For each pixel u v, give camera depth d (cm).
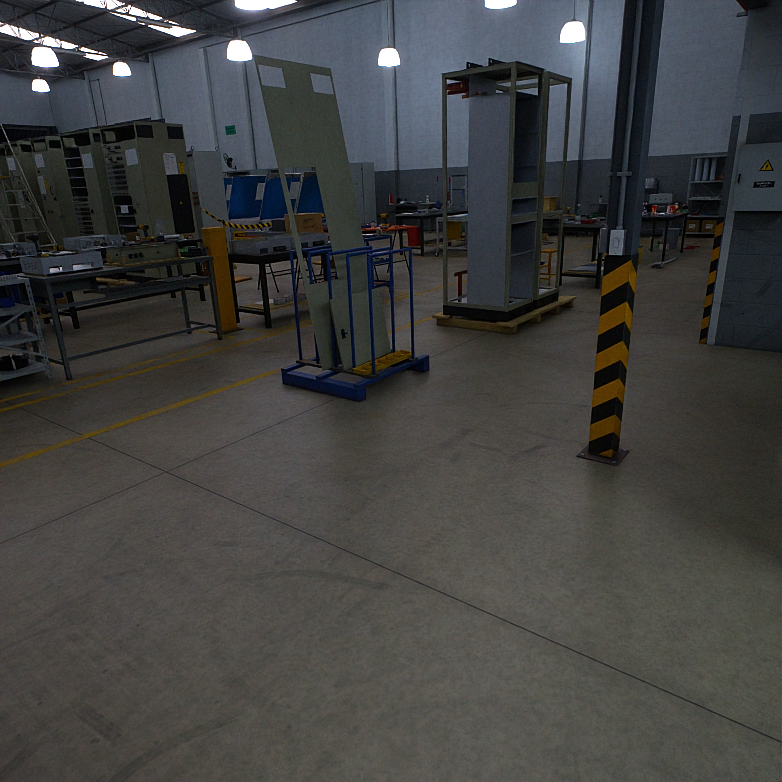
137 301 851.0
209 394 450.9
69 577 241.0
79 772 159.5
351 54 1878.5
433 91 1746.3
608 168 1517.1
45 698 183.4
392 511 280.3
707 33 1313.5
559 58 1511.9
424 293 829.6
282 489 304.7
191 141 2463.9
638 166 271.7
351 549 252.3
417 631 204.8
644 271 945.4
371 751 162.2
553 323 630.7
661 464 315.9
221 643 202.8
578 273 831.7
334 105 456.9
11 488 316.7
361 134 1943.4
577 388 434.1
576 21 1370.7
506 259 573.3
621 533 256.4
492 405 407.6
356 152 1976.3
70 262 494.3
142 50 2437.5
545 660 190.5
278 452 347.6
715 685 179.0
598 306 704.6
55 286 492.8
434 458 332.5
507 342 563.9
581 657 191.1
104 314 767.4
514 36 1562.9
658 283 837.4
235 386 467.0
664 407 392.7
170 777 157.2
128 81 2600.8
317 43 1944.3
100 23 2211.4
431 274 998.6
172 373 506.8
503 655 193.1
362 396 424.3
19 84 2916.1
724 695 175.4
